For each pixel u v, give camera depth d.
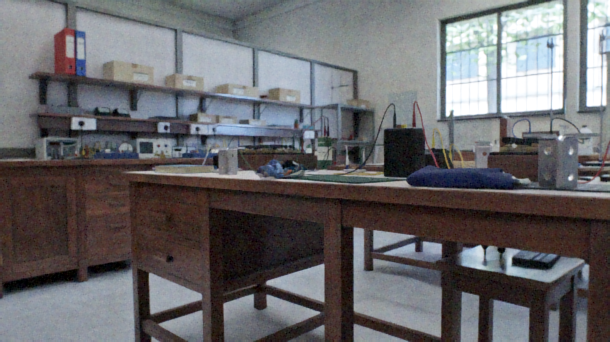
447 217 0.816
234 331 2.018
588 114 4.239
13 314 2.215
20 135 3.097
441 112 5.450
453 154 3.055
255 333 1.995
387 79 5.878
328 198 1.017
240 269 1.531
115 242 2.973
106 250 2.926
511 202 0.703
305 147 5.468
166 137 3.695
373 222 0.936
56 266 2.694
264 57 4.904
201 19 7.655
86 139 3.454
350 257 1.026
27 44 3.115
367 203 0.945
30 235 2.578
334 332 1.018
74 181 2.760
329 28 6.568
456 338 1.226
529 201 0.684
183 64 4.115
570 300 1.192
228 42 4.509
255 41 7.806
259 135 4.434
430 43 5.412
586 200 0.628
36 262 2.599
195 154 3.485
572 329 1.191
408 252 3.657
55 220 2.684
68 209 2.735
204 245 1.400
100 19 3.510
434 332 1.988
